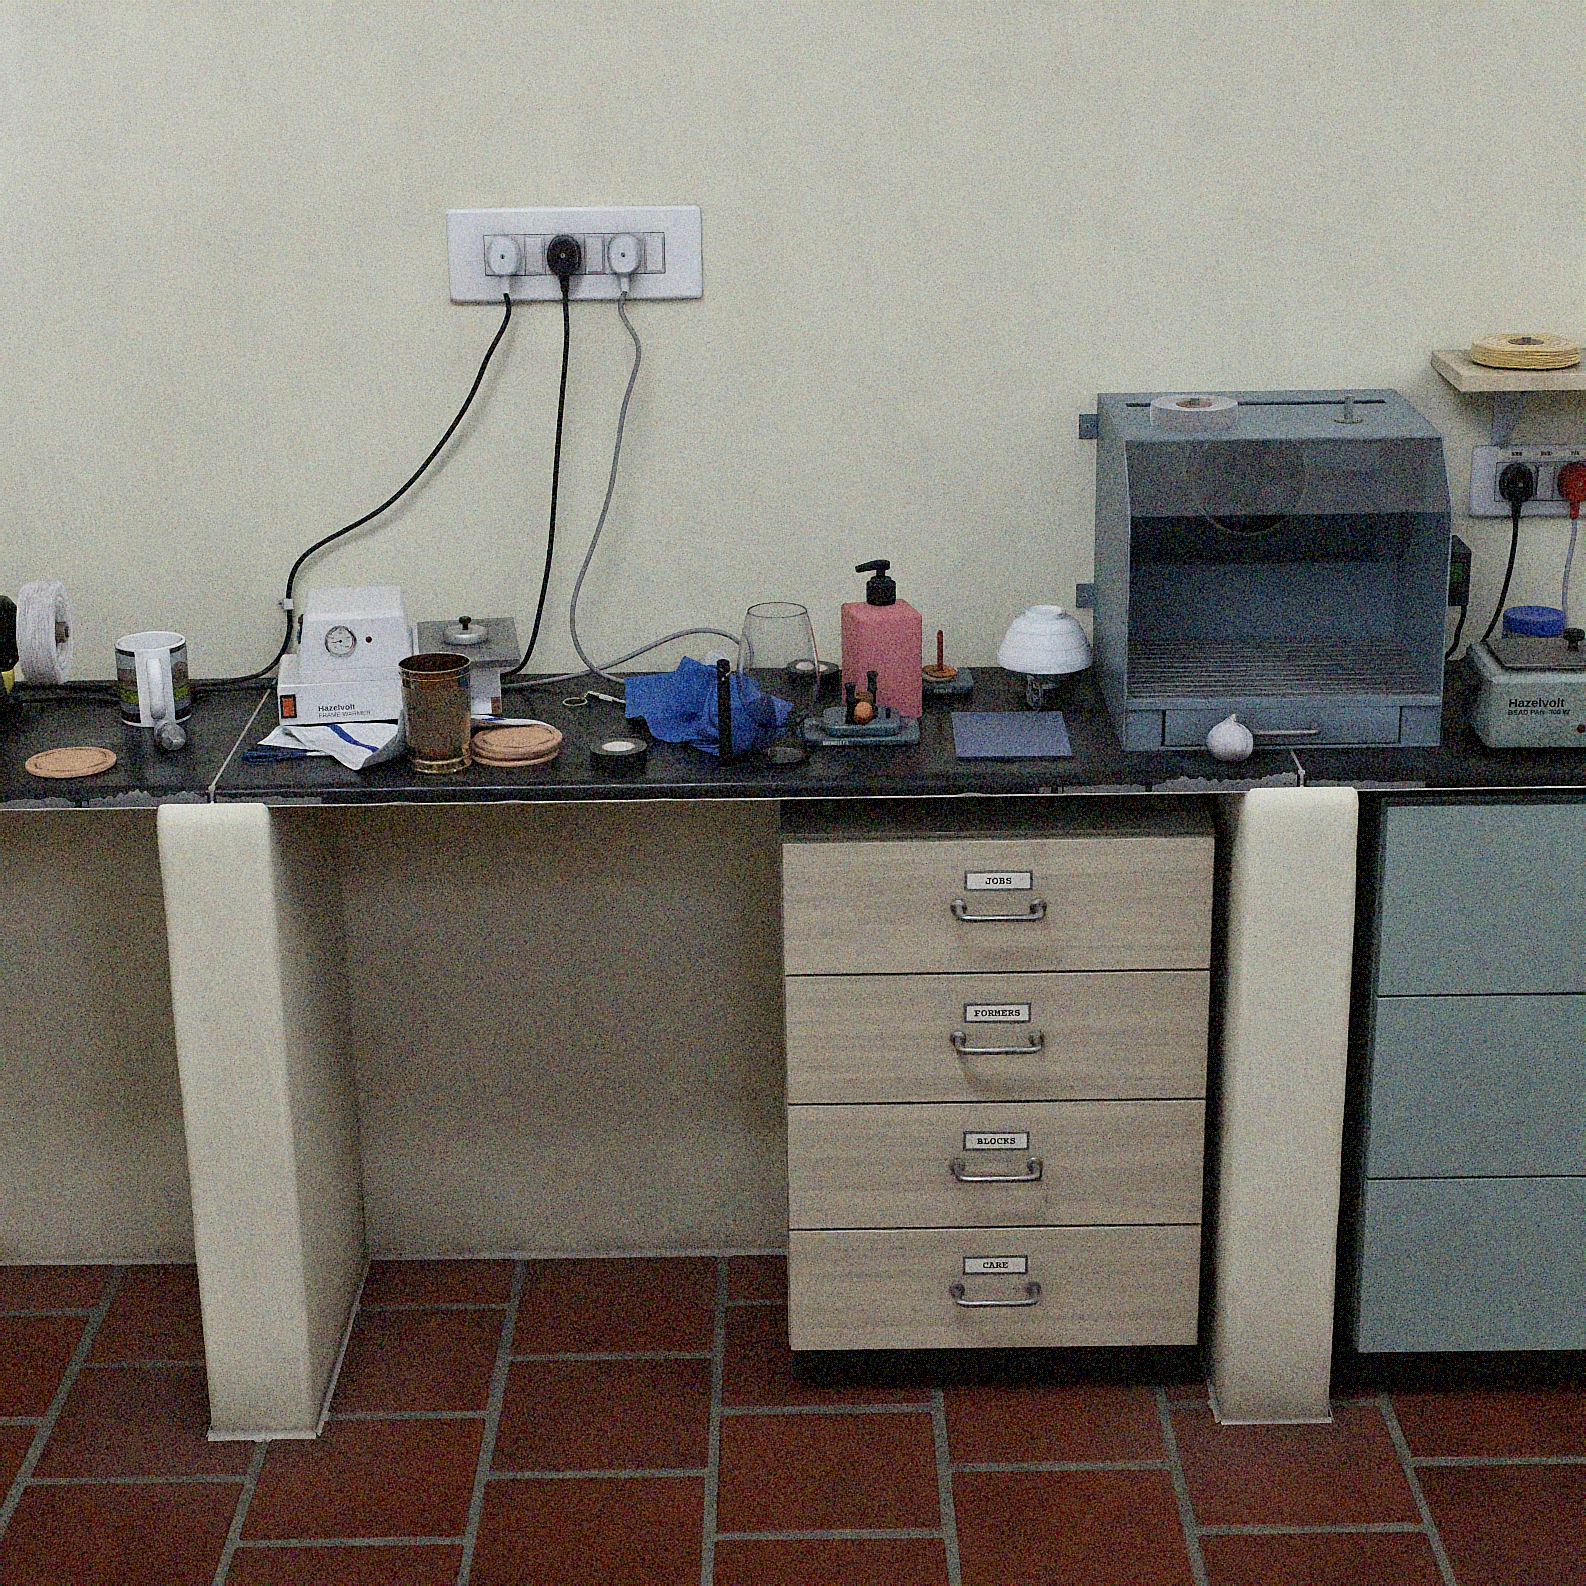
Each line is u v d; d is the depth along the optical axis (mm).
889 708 3287
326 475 3489
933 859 3233
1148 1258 3395
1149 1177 3361
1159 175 3376
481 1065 3740
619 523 3509
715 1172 3790
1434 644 3246
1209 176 3377
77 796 3170
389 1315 3682
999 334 3436
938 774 3174
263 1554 3177
